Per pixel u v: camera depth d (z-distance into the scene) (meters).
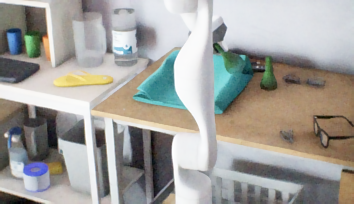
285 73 2.709
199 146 1.892
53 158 3.368
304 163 2.932
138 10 2.992
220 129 2.342
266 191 3.064
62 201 3.050
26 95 2.846
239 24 2.819
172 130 2.378
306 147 2.223
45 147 3.344
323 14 2.652
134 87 2.640
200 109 1.828
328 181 2.915
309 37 2.712
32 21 3.256
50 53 3.047
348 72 2.697
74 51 3.105
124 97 2.569
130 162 3.324
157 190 3.319
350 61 2.677
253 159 3.031
